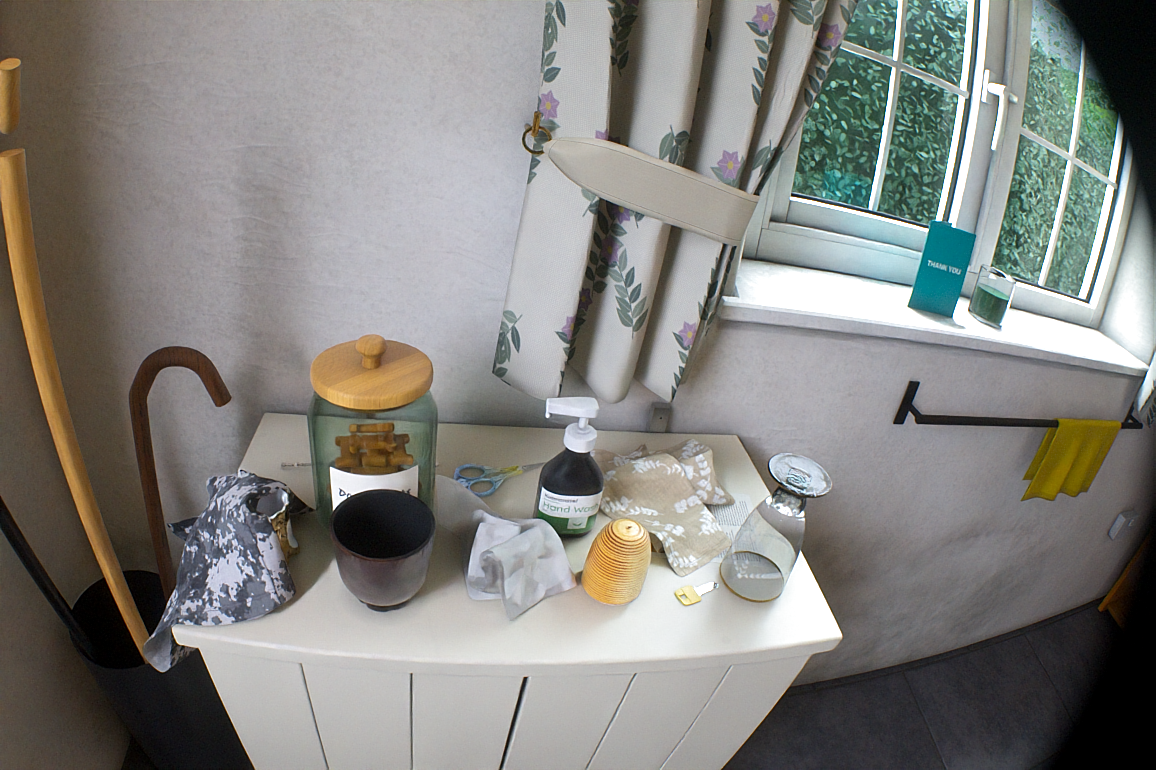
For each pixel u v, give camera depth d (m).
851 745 1.058
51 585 0.617
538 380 0.707
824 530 0.962
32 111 0.609
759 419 0.840
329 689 0.550
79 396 0.824
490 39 0.600
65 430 0.507
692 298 0.658
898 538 0.985
